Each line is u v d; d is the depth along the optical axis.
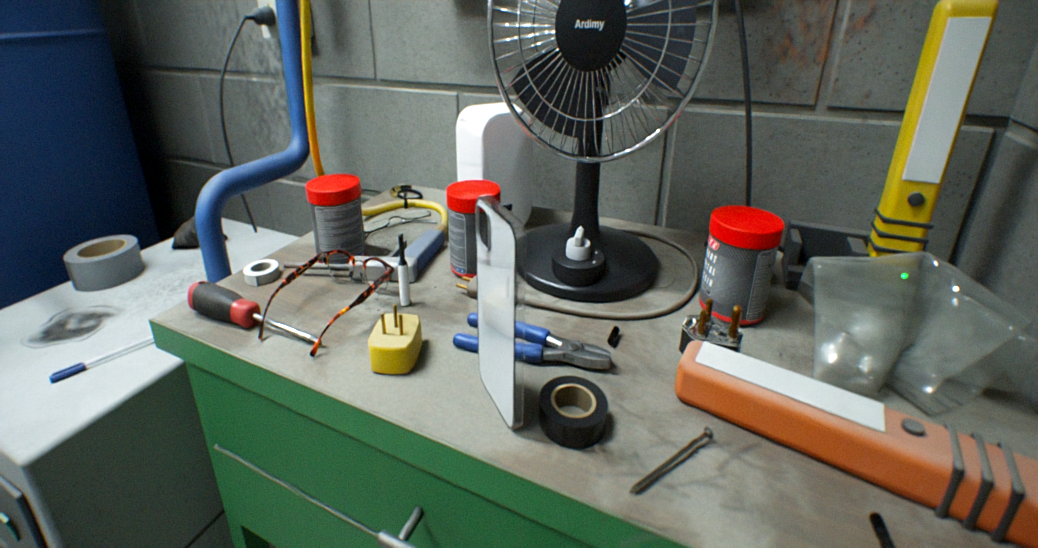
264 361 0.517
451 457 0.417
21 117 0.910
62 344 0.744
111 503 0.644
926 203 0.551
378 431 0.452
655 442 0.414
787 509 0.358
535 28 0.823
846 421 0.375
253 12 0.996
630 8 0.550
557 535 0.401
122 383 0.664
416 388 0.477
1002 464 0.337
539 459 0.400
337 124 1.090
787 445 0.404
